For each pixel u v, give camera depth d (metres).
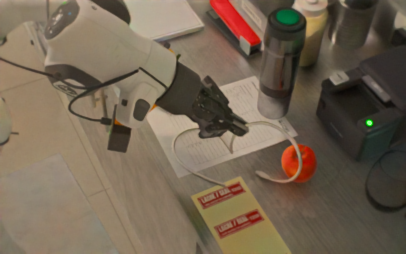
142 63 0.817
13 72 2.493
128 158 1.495
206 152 1.077
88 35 0.778
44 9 0.936
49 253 1.037
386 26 1.282
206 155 1.072
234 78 1.210
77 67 0.828
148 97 0.837
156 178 1.280
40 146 2.226
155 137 1.099
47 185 1.135
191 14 1.329
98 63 0.800
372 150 1.051
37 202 1.108
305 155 1.009
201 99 0.905
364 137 1.010
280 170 1.054
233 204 1.001
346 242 0.958
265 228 0.971
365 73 1.071
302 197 1.016
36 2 0.929
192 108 0.878
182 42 1.282
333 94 1.071
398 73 1.054
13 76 2.476
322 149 1.089
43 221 1.081
